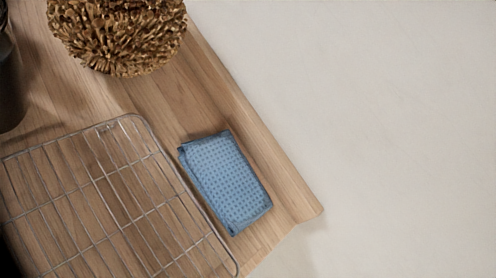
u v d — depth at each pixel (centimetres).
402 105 25.1
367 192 30.5
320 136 31.9
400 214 28.8
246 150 38.2
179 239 27.3
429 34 21.9
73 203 23.2
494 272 24.2
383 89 25.7
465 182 23.7
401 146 26.4
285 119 34.4
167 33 28.3
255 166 37.7
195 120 35.9
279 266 46.0
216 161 32.7
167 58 30.2
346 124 29.3
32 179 21.9
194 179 30.8
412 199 27.4
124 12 23.7
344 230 34.3
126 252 23.8
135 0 24.4
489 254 24.0
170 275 25.0
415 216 27.8
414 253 29.2
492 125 21.0
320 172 33.7
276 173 35.8
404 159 26.6
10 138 22.1
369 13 24.3
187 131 34.3
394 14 23.0
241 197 32.2
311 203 34.2
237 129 37.7
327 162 32.5
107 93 30.5
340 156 31.1
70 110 27.1
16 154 20.6
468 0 19.4
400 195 28.1
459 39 20.6
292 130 34.3
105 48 23.7
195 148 32.0
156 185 26.9
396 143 26.6
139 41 27.1
